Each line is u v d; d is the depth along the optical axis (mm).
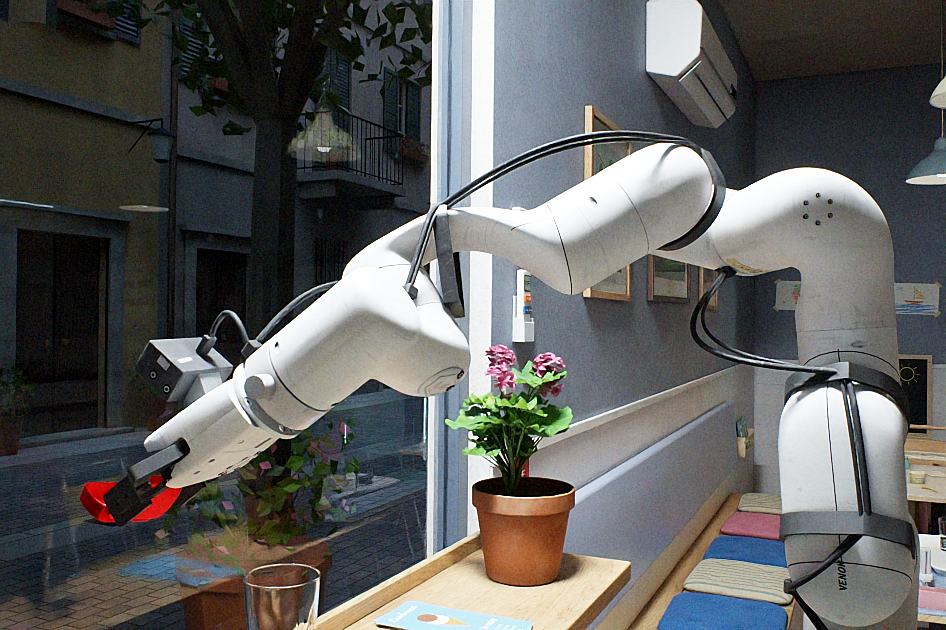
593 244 692
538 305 2016
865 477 623
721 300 4613
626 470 2567
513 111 1866
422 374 672
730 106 3607
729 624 2557
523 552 1362
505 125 1825
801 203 682
